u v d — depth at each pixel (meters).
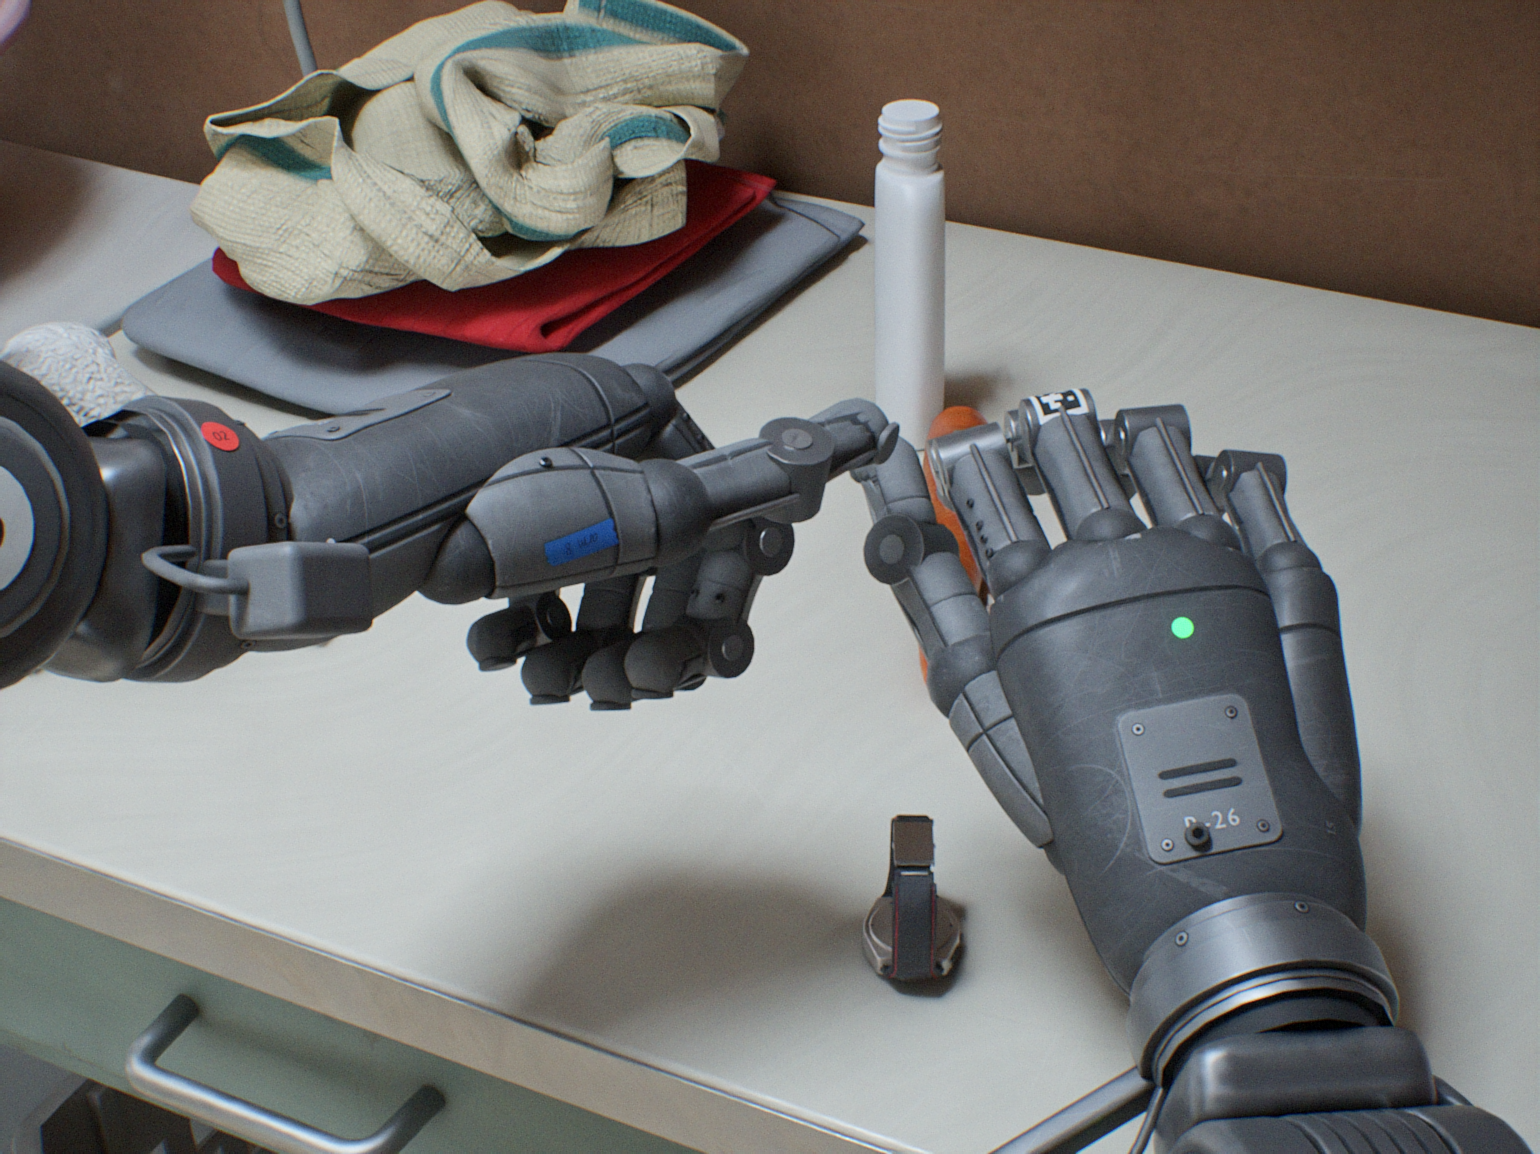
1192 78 1.114
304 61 1.233
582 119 1.048
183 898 0.771
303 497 0.571
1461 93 1.060
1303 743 0.636
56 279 1.247
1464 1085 0.685
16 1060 1.292
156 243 1.282
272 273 1.013
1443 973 0.724
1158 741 0.625
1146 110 1.132
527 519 0.593
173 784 0.820
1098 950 0.629
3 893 0.813
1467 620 0.884
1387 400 1.027
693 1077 0.697
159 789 0.818
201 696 0.863
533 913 0.758
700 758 0.825
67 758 0.834
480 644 0.670
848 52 1.191
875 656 0.874
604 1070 0.711
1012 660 0.645
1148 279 1.132
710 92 1.101
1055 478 0.685
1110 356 1.067
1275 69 1.094
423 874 0.776
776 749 0.828
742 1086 0.692
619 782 0.814
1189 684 0.631
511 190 1.005
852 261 1.157
